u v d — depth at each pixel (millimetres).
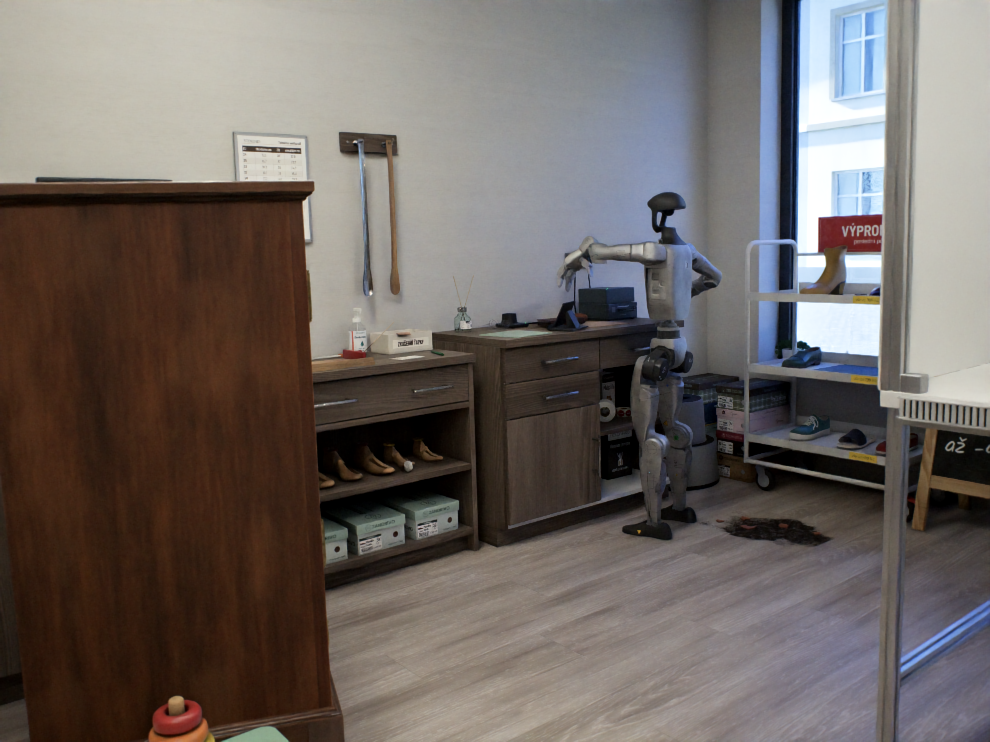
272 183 1374
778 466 3913
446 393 3192
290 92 3123
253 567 1454
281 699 1494
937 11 1812
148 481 1388
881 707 1870
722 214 4536
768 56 4299
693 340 4626
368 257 3308
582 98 3992
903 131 1696
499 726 2109
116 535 1383
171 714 1079
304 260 1420
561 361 3345
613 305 3854
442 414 3405
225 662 1458
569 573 3084
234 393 1412
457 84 3562
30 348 1315
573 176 3998
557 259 3981
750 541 3355
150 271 1353
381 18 3322
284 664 1489
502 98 3710
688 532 3481
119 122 2776
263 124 3071
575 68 3950
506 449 3278
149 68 2818
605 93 4078
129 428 1370
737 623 2638
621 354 3608
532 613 2756
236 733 1464
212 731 1458
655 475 3380
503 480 3297
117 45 2753
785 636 2541
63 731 1393
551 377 3389
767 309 4470
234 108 3002
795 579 2966
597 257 3288
